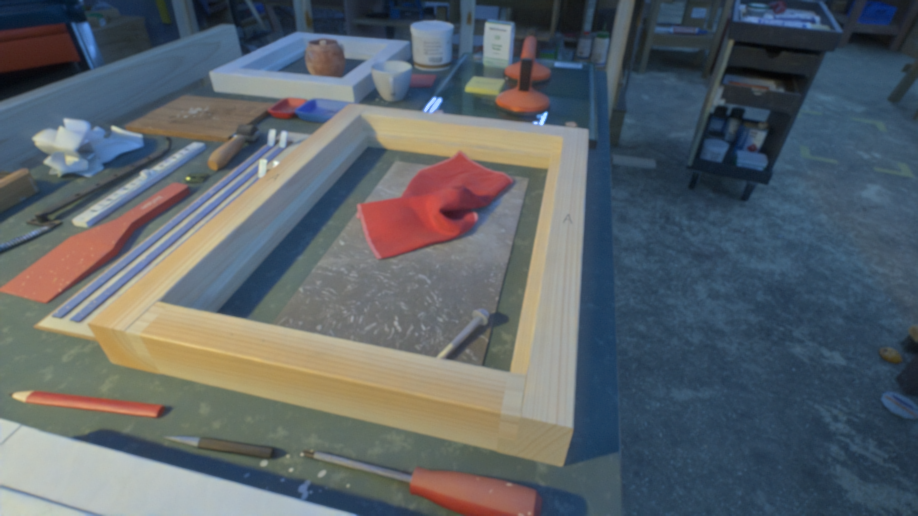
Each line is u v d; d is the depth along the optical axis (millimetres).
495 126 840
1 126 953
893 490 1269
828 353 1643
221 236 563
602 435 429
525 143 836
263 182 667
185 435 422
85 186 761
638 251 2094
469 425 402
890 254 2111
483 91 1071
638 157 2838
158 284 494
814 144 3035
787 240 2182
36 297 553
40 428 425
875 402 1490
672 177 2646
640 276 1958
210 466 400
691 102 3605
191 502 321
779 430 1405
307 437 422
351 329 524
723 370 1579
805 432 1402
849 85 4003
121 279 577
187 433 423
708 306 1823
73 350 496
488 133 841
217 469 398
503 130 831
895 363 1611
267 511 317
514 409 383
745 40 2022
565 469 403
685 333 1708
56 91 1045
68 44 1609
